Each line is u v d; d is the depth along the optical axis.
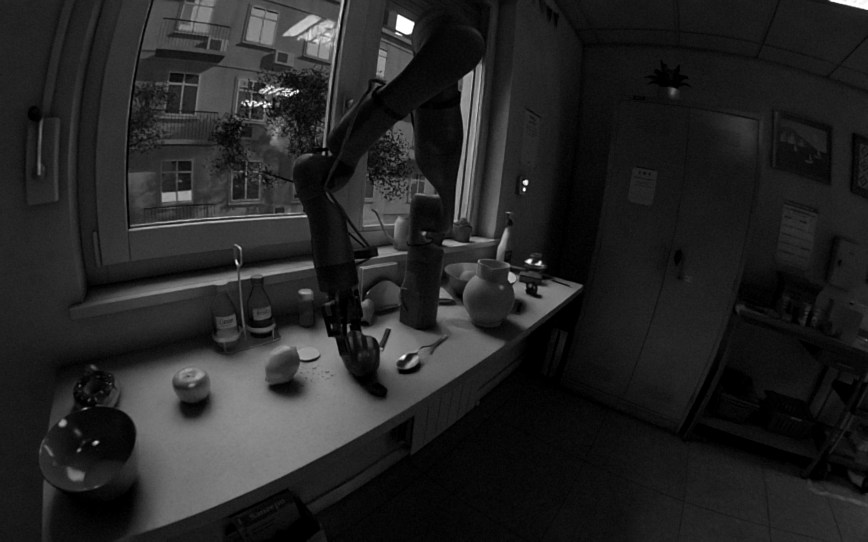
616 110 1.547
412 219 0.726
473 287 0.820
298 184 0.515
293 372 0.502
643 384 1.635
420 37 0.362
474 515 1.074
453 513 1.081
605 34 1.716
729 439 1.335
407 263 0.778
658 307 1.552
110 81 0.370
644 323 1.615
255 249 0.764
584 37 1.849
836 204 0.934
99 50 0.330
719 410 1.319
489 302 0.792
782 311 1.026
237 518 0.692
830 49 0.556
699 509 0.919
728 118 1.129
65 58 0.239
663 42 1.536
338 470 1.060
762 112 1.224
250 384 0.488
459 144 0.544
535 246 1.955
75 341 0.374
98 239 0.452
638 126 1.481
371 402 0.501
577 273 2.333
